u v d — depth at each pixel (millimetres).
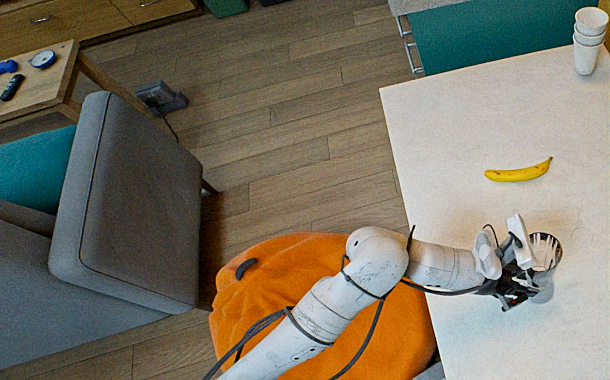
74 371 1412
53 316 1087
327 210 1689
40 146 1138
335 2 2271
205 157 1812
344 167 1778
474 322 732
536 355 709
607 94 955
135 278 1116
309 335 437
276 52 2099
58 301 1037
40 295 987
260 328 433
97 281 1019
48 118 1752
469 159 876
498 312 739
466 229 807
